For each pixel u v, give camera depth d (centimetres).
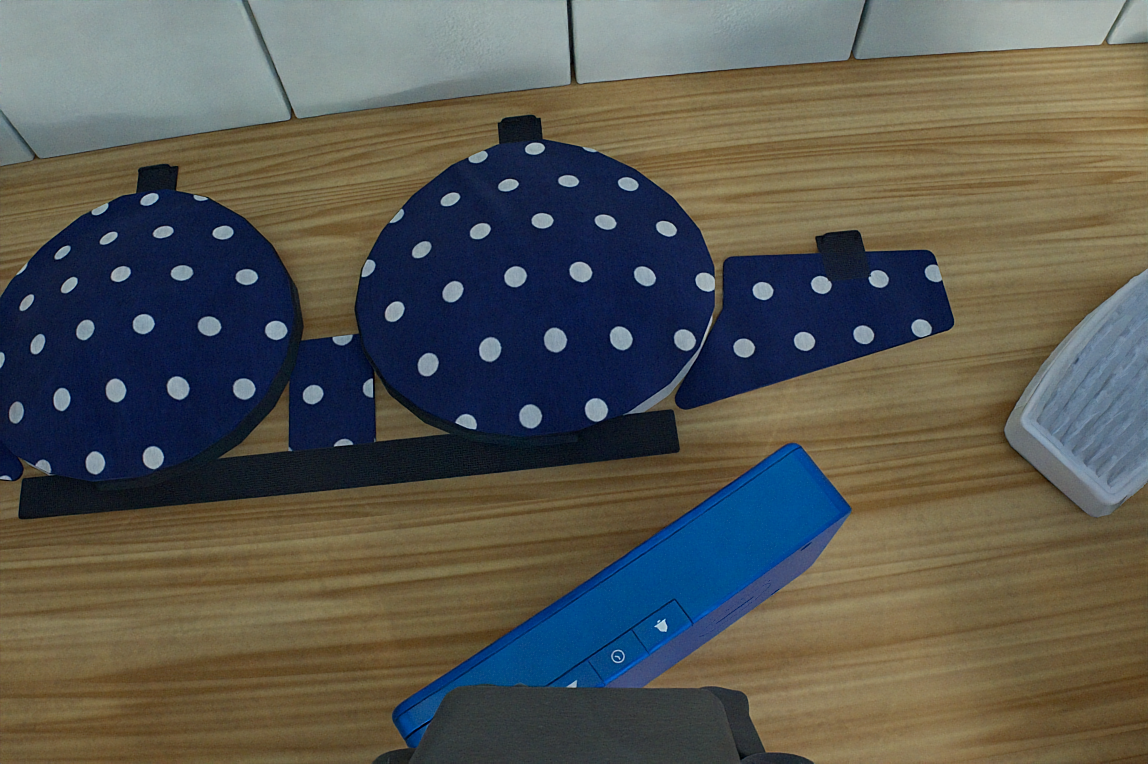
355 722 31.3
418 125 41.1
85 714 31.6
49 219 40.2
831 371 35.6
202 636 32.6
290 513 34.3
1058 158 39.1
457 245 35.5
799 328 36.2
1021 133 39.7
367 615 32.7
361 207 39.5
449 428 34.6
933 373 35.4
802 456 27.3
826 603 32.2
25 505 34.5
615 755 8.9
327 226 39.2
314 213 39.5
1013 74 41.0
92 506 34.4
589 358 34.1
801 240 38.0
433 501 34.3
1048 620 31.5
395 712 25.1
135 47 36.4
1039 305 36.4
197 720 31.4
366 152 40.6
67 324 34.5
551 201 36.0
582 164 38.0
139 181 40.5
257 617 32.8
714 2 37.8
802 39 40.1
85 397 34.0
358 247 38.7
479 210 36.2
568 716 10.0
